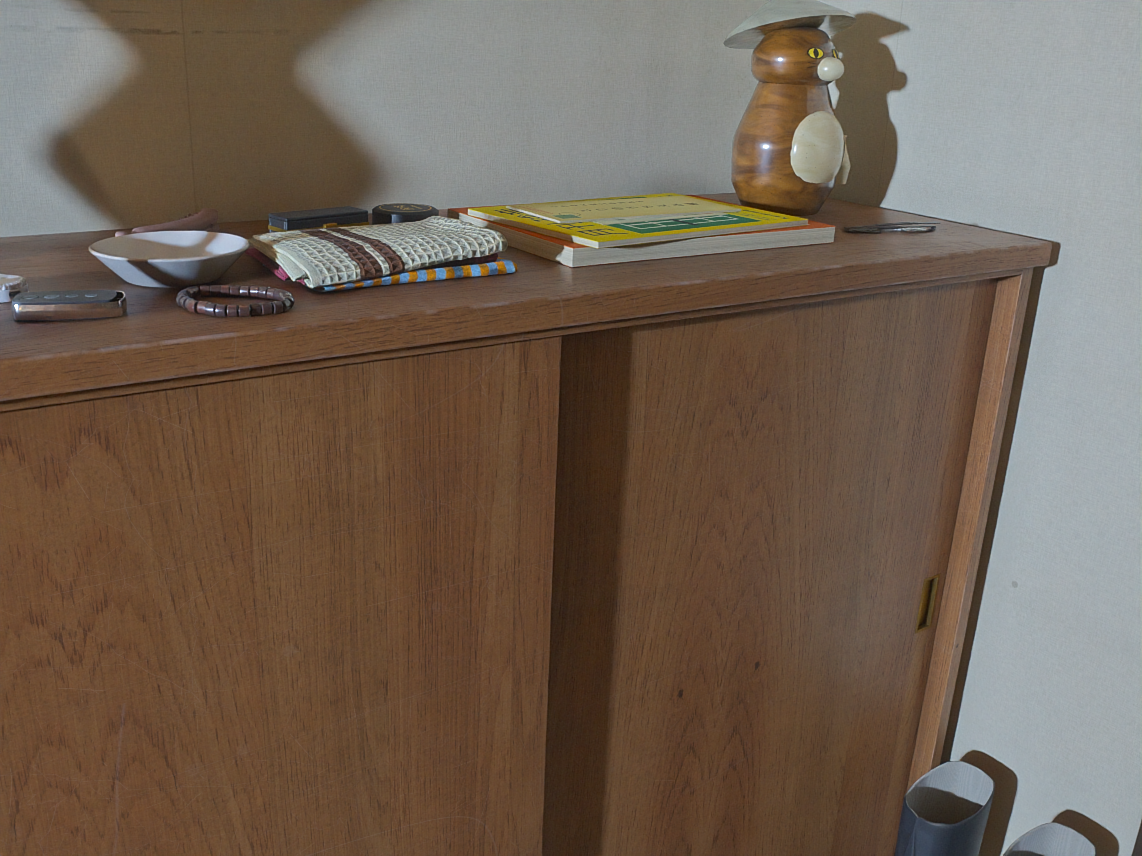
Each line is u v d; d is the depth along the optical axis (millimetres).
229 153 1024
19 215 940
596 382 891
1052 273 1151
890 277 993
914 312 1090
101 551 683
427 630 846
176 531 707
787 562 1100
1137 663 1140
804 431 1053
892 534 1187
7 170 924
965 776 1286
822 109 1172
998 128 1176
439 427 795
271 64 1020
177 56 972
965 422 1198
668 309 857
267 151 1043
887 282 993
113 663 710
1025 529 1230
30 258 849
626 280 854
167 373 654
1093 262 1111
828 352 1037
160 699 737
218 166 1022
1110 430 1125
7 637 666
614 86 1238
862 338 1058
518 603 889
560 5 1168
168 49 966
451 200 1169
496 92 1158
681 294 860
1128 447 1111
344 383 741
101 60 938
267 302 710
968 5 1181
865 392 1086
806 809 1262
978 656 1313
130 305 722
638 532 970
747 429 1007
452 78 1126
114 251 798
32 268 816
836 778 1277
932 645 1304
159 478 690
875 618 1218
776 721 1175
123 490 679
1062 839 1186
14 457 636
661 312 855
